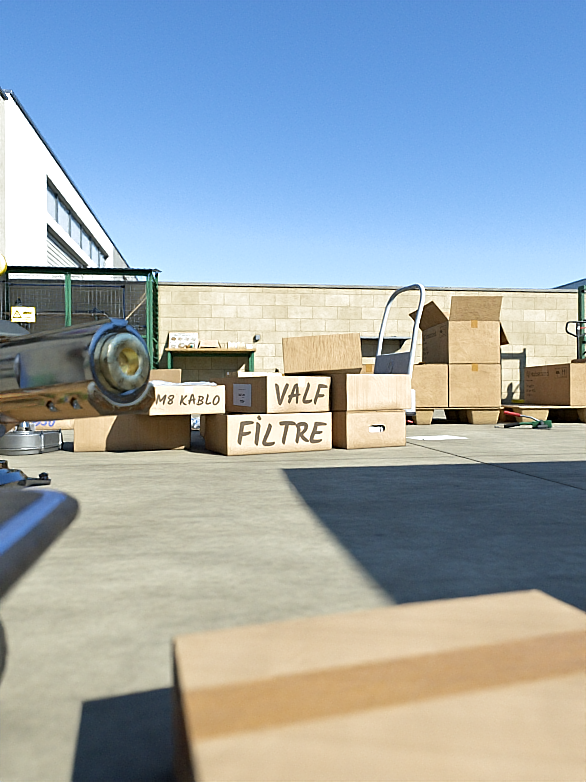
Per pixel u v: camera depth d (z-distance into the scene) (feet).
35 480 4.767
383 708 1.042
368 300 29.801
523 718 1.008
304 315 29.318
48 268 24.729
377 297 29.870
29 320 24.534
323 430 8.332
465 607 1.520
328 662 1.221
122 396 3.707
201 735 0.958
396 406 9.021
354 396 8.538
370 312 29.816
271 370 29.073
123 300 27.812
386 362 11.192
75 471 6.348
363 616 1.465
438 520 3.870
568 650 1.258
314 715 1.014
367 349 29.791
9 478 4.514
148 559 3.021
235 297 28.817
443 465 6.636
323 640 1.327
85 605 2.379
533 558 2.993
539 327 31.168
